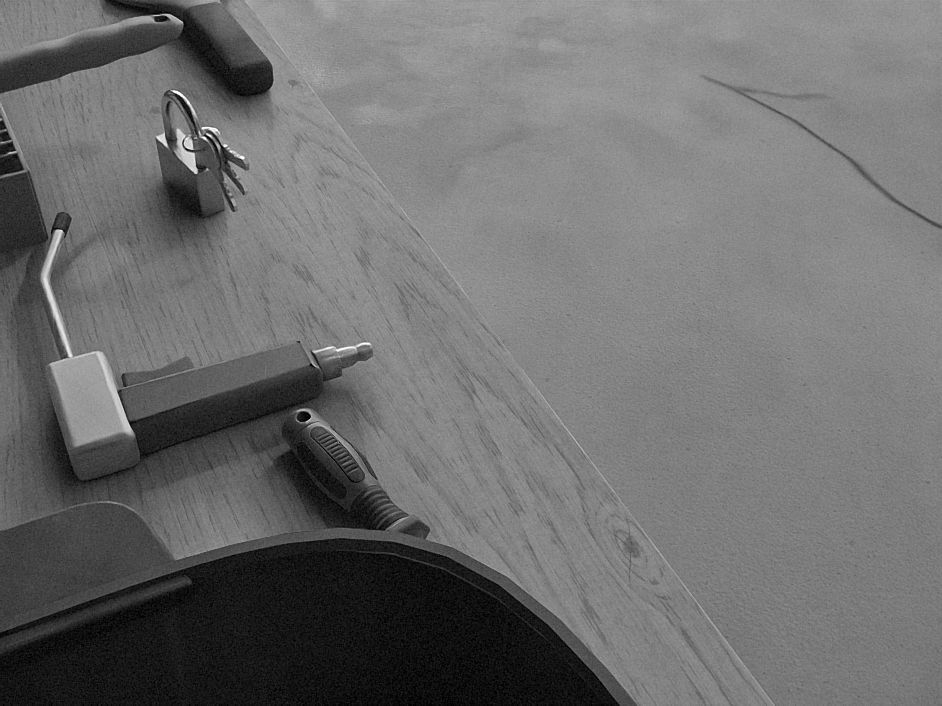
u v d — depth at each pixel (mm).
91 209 634
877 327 895
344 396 533
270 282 594
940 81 1210
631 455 777
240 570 335
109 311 570
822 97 1170
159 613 332
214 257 607
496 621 334
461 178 1023
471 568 333
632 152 1071
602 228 976
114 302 575
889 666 662
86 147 681
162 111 622
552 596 454
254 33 802
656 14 1297
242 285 591
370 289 594
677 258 949
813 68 1217
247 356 519
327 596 351
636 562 469
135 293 582
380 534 341
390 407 529
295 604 350
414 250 621
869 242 981
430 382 543
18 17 802
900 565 718
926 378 852
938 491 767
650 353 858
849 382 845
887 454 791
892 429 809
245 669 361
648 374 840
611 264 939
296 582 345
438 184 1014
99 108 715
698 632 445
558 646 318
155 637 336
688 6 1317
